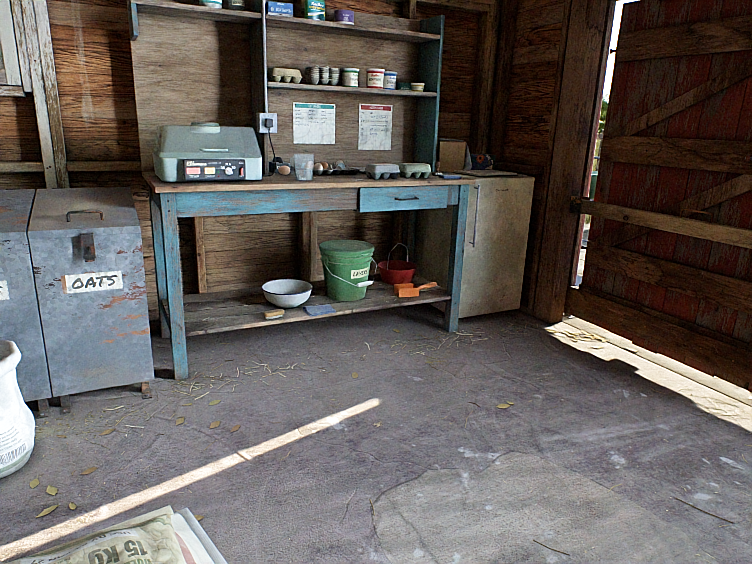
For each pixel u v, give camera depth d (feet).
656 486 5.724
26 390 6.538
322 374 7.968
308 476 5.690
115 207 7.058
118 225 6.496
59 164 7.965
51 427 6.406
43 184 8.197
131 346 6.964
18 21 7.315
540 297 10.433
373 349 8.899
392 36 9.261
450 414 6.997
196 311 8.385
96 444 6.110
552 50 9.934
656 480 5.822
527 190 9.974
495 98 11.019
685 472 5.976
